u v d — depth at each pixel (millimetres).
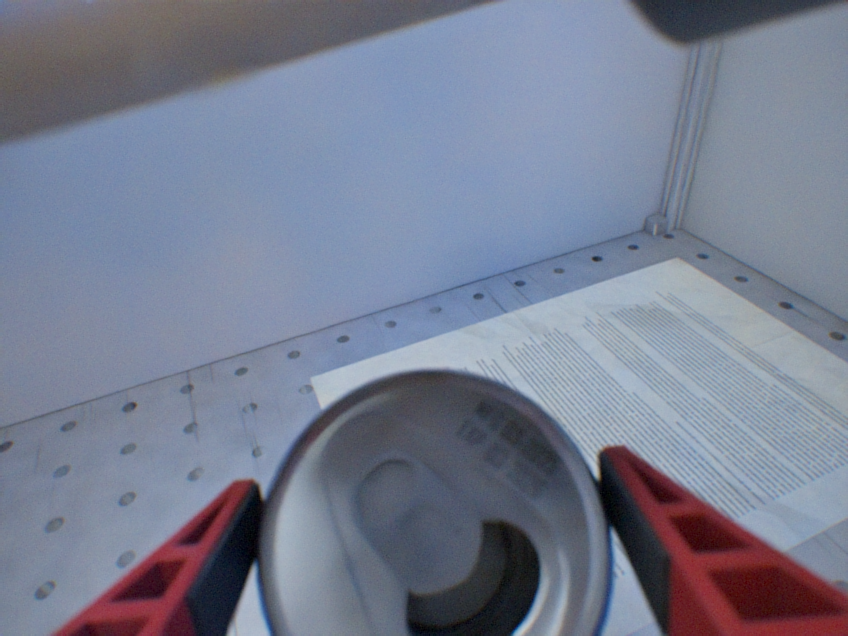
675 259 611
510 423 96
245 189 456
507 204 568
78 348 474
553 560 88
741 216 579
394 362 513
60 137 386
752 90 525
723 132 568
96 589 361
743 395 447
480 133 512
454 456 95
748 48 516
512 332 534
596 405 451
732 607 71
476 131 509
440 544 87
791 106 495
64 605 354
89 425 480
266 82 418
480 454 94
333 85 438
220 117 419
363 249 530
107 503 414
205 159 431
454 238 565
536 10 469
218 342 524
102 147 399
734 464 396
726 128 564
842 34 440
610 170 596
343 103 449
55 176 398
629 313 542
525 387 474
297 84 427
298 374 511
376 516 91
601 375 478
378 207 512
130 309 473
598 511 88
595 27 498
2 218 399
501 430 96
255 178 454
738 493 378
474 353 514
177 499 412
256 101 423
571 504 90
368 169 488
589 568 87
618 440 421
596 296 569
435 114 484
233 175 446
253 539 100
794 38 475
